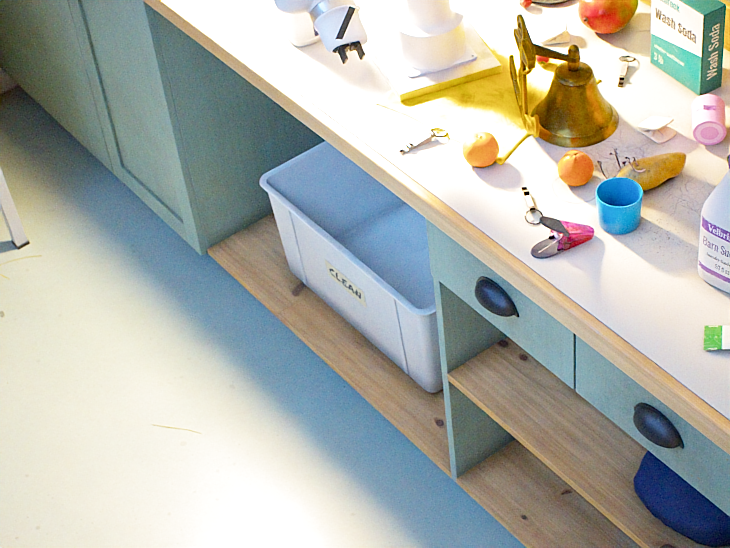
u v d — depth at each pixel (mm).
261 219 3729
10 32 4089
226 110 3476
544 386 2837
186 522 3228
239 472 3311
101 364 3586
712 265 2270
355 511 3203
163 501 3274
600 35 2785
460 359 2888
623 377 2315
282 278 3572
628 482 2658
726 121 2574
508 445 3147
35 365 3606
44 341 3661
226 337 3607
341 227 3630
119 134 3767
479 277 2540
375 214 3677
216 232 3663
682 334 2237
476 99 2684
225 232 3681
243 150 3574
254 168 3626
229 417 3427
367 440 3338
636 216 2385
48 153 4184
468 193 2509
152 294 3739
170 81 3334
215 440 3383
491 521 3147
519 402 2816
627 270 2344
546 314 2418
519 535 2982
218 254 3655
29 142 4230
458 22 2695
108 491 3309
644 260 2356
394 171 2568
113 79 3602
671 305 2282
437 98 2697
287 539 3169
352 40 2503
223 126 3497
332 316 3467
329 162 3504
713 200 2209
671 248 2368
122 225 3935
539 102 2659
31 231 3956
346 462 3300
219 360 3556
